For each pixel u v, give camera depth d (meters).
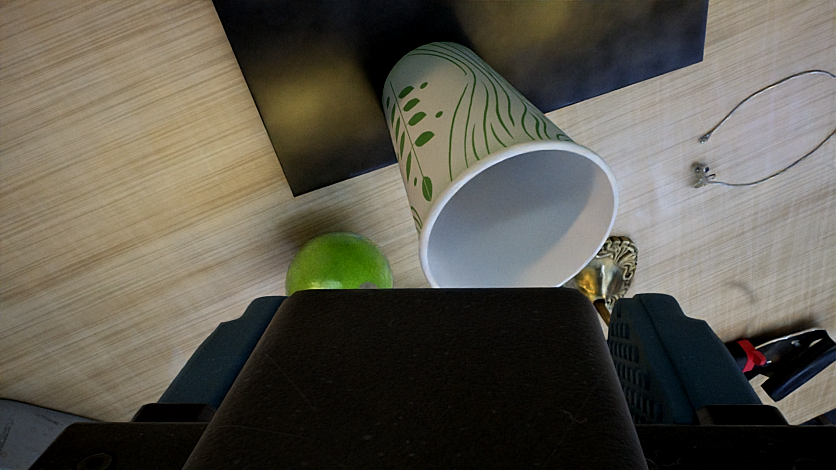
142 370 0.419
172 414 0.099
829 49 0.422
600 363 0.057
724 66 0.405
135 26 0.293
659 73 0.382
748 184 0.479
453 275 0.292
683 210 0.476
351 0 0.304
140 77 0.308
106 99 0.309
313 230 0.391
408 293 0.070
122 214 0.348
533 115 0.271
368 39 0.318
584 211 0.294
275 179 0.362
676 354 0.112
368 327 0.064
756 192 0.487
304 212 0.381
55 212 0.336
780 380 0.628
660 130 0.422
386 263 0.369
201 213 0.362
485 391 0.054
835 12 0.405
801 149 0.473
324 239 0.363
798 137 0.464
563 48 0.353
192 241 0.371
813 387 0.715
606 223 0.282
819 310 0.619
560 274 0.296
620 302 0.136
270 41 0.305
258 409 0.052
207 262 0.383
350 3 0.305
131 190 0.341
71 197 0.334
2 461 0.372
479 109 0.271
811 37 0.411
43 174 0.322
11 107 0.299
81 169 0.326
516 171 0.331
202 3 0.296
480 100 0.277
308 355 0.060
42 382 0.401
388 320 0.065
